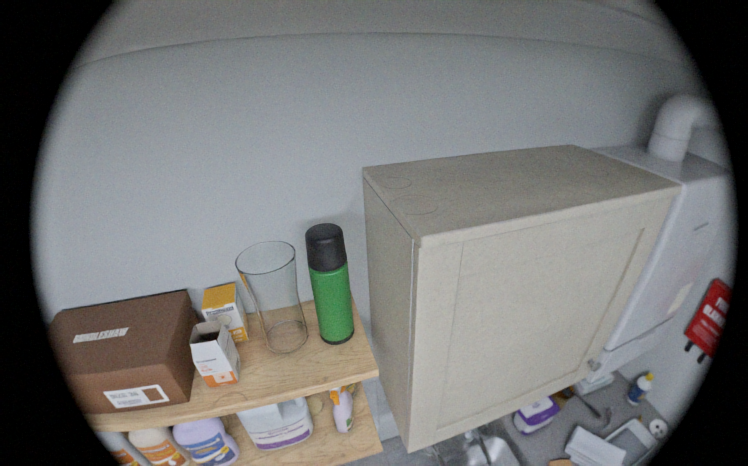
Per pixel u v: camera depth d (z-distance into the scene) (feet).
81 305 1.937
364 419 2.759
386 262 1.944
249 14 1.498
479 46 2.002
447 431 2.379
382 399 3.563
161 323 1.787
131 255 1.915
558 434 4.008
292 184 2.056
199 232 2.003
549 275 1.831
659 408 4.019
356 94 1.914
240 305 2.179
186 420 1.663
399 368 2.101
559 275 1.868
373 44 1.804
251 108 1.762
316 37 1.692
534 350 2.231
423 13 1.760
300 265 2.371
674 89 2.787
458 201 1.603
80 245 1.764
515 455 3.811
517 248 1.578
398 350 2.039
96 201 1.690
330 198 2.189
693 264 2.620
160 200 1.826
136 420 1.584
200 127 1.718
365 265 2.569
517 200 1.600
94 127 1.512
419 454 3.909
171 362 1.605
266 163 1.939
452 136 2.261
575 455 3.604
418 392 1.935
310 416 2.614
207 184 1.880
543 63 2.203
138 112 1.567
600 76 2.418
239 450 2.476
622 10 1.878
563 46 2.184
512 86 2.218
